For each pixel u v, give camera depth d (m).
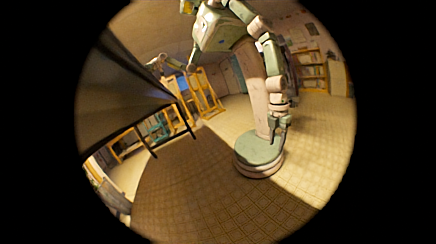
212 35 0.214
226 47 0.337
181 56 2.204
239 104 2.099
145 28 0.440
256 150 0.417
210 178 0.504
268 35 0.109
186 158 0.825
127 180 0.459
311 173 0.151
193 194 0.386
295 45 0.784
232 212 0.214
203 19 0.161
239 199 0.284
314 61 0.513
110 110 0.100
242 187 0.356
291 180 0.223
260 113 0.425
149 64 0.259
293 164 0.302
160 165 0.788
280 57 0.131
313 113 0.509
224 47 0.334
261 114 0.420
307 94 0.940
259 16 0.078
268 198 0.213
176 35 1.097
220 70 4.357
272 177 0.322
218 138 1.011
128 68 0.061
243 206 0.232
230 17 0.135
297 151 0.358
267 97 0.347
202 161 0.714
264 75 0.311
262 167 0.328
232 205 0.259
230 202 0.282
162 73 0.340
